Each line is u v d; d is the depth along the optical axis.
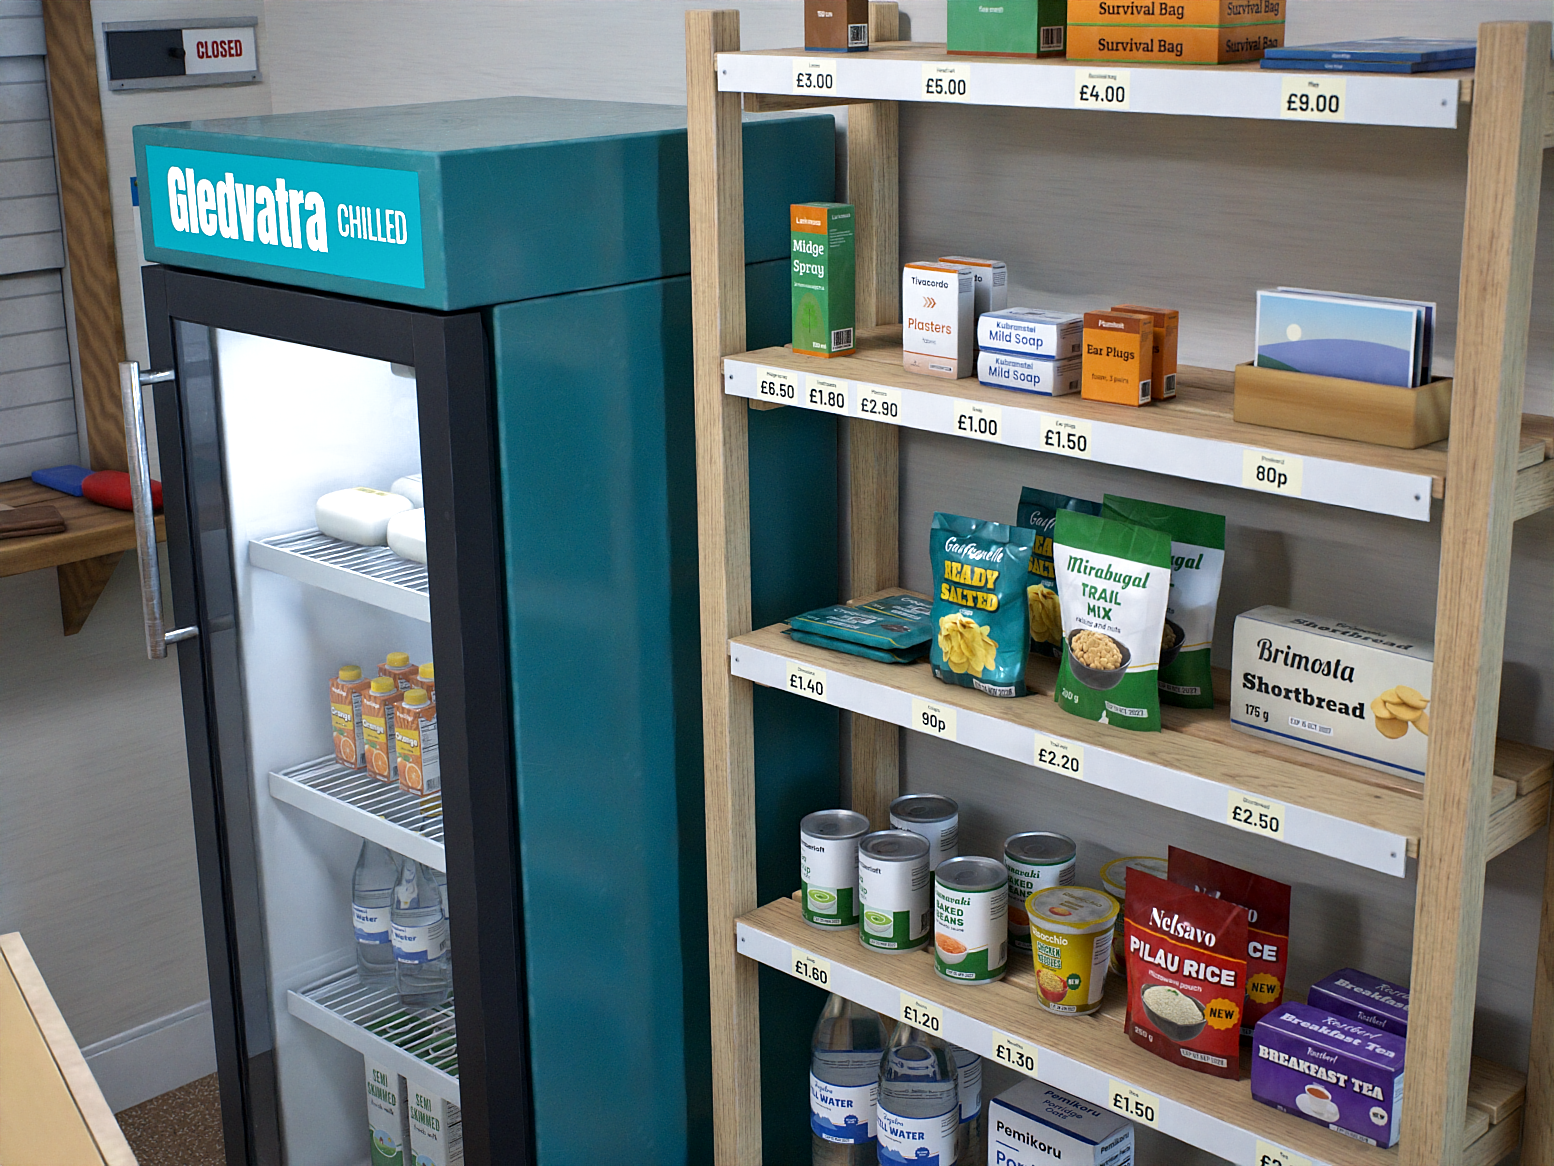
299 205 2.226
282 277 2.276
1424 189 1.980
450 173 2.069
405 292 2.133
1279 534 2.163
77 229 3.105
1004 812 2.497
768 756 2.542
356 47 3.047
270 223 2.270
